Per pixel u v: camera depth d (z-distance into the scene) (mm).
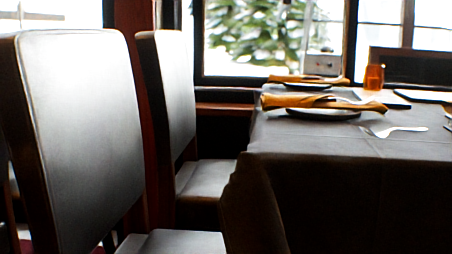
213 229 2011
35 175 613
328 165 661
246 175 681
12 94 580
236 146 1948
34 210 632
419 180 653
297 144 728
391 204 669
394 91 1491
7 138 603
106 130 816
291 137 777
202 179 1443
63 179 655
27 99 582
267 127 858
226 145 1953
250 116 1788
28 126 592
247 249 687
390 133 830
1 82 579
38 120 601
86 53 764
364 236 691
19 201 1311
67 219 667
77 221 697
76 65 718
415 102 1279
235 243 710
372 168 658
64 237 660
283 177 675
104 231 813
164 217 1332
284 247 662
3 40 569
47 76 626
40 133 604
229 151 1959
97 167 772
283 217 702
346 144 735
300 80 1479
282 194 691
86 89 746
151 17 1727
